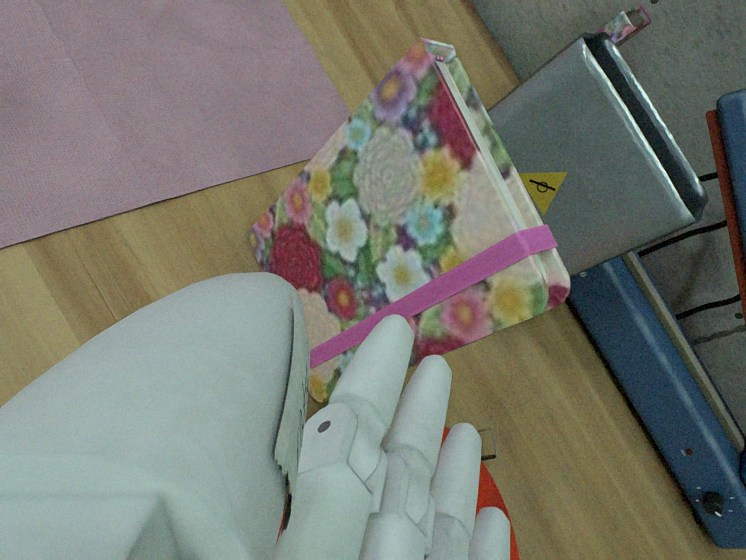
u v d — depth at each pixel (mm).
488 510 131
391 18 499
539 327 449
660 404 464
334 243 236
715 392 473
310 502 77
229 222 290
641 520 434
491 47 628
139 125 275
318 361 262
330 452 84
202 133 301
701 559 473
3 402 192
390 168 201
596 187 317
